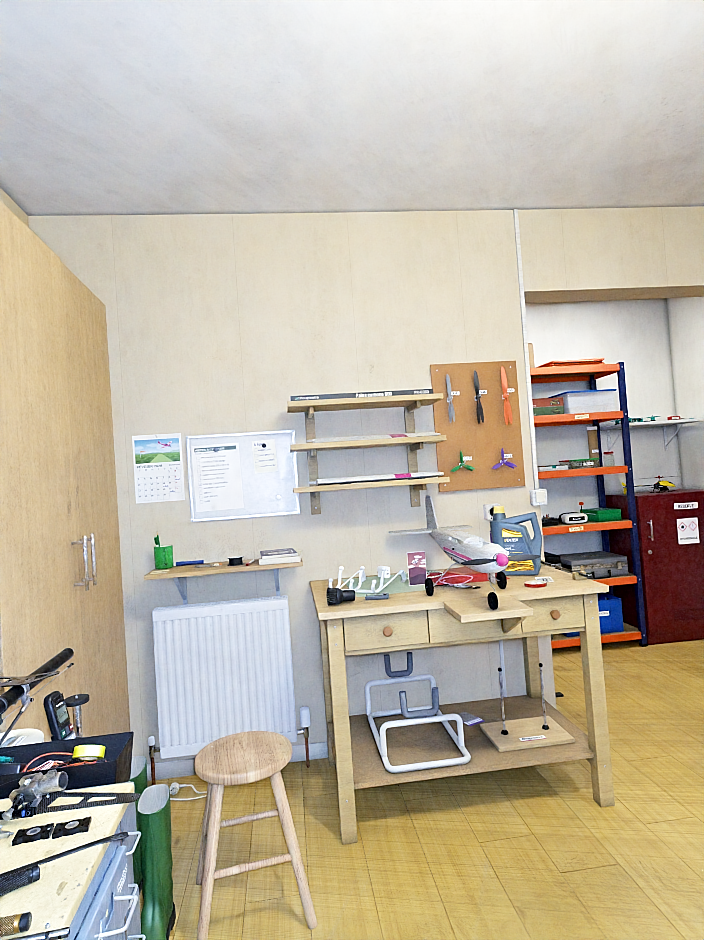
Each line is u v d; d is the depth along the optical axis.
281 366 2.696
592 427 4.180
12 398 1.482
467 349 2.806
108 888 0.902
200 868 1.865
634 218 2.931
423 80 1.873
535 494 2.785
